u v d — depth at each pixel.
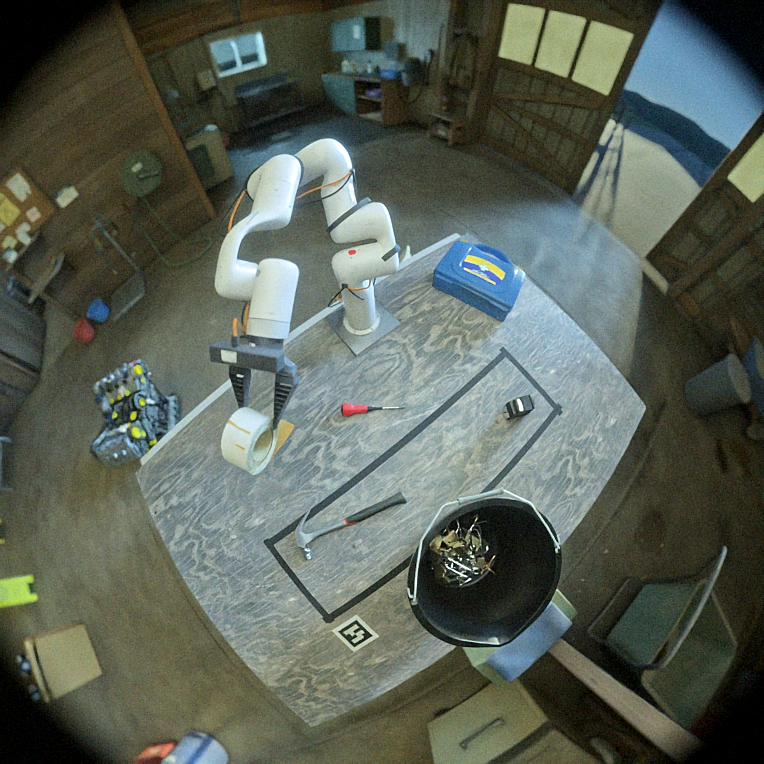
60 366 1.804
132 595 1.105
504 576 0.571
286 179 0.425
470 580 0.630
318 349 0.901
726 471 1.398
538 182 2.831
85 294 1.800
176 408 1.604
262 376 0.866
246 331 0.425
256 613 0.588
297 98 3.756
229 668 1.000
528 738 0.465
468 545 0.621
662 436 1.579
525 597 0.453
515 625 0.398
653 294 2.157
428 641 0.571
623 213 2.791
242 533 0.683
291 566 0.655
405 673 0.526
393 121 3.397
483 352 0.901
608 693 0.395
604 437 0.788
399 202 2.457
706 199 1.244
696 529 1.248
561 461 0.765
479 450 0.784
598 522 1.384
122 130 1.024
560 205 2.632
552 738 0.418
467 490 0.742
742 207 0.938
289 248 2.205
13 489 1.189
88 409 1.631
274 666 0.517
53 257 1.249
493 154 3.102
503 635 0.389
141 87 0.848
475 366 0.882
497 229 2.331
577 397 0.843
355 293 0.722
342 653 0.552
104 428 1.154
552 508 0.712
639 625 0.760
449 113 2.784
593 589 1.207
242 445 0.399
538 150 2.593
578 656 0.658
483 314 0.957
